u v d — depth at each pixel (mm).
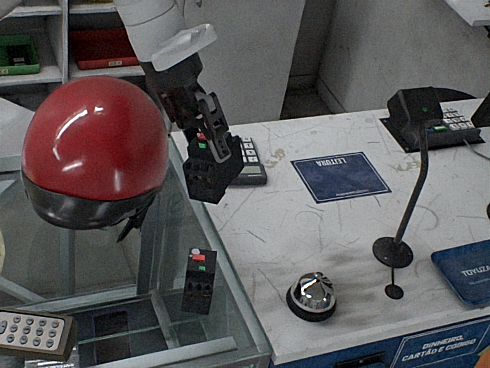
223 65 2821
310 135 1635
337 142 1630
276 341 1209
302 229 1411
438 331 1348
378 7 2964
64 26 2503
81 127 1143
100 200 1153
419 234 1449
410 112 1239
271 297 1276
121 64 2744
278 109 3068
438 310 1310
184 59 972
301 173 1532
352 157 1597
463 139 1686
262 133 1615
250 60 2851
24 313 1159
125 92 1213
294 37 2853
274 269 1325
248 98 2972
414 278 1359
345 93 3289
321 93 3475
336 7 3263
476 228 1487
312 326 1243
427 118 1247
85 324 1732
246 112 3016
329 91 3407
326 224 1431
